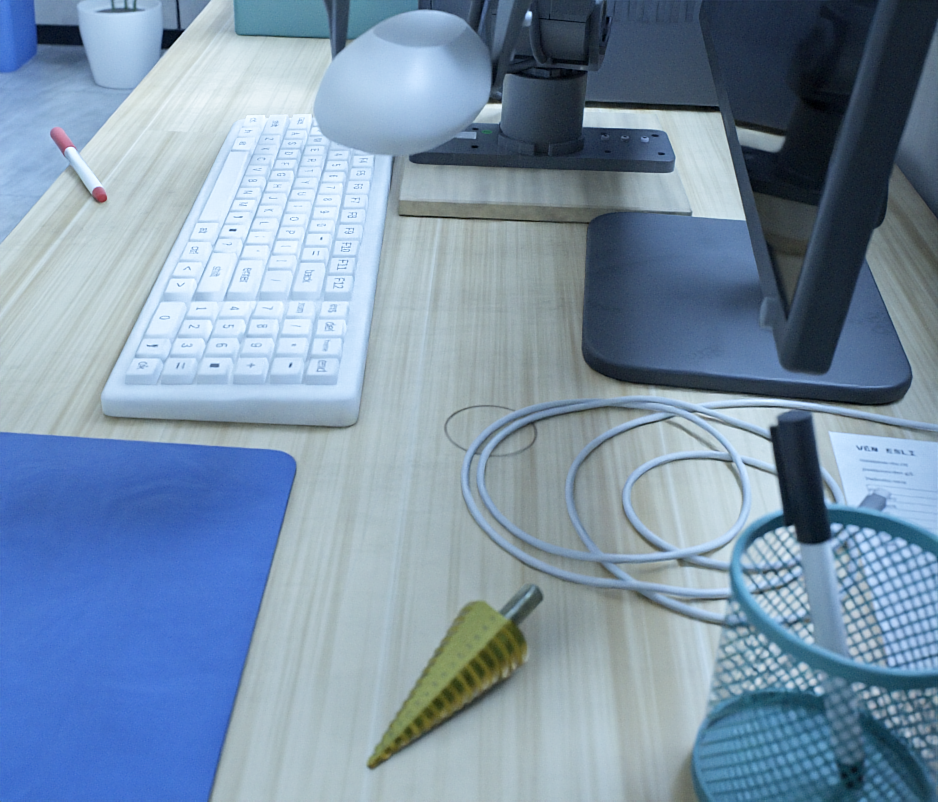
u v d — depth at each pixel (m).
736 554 0.399
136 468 0.598
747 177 0.618
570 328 0.734
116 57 3.404
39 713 0.460
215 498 0.577
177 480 0.590
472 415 0.650
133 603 0.513
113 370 0.663
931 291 0.782
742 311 0.730
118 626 0.501
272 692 0.476
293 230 0.799
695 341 0.698
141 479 0.590
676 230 0.832
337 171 0.892
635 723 0.464
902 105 0.424
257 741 0.454
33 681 0.474
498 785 0.438
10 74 3.580
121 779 0.433
